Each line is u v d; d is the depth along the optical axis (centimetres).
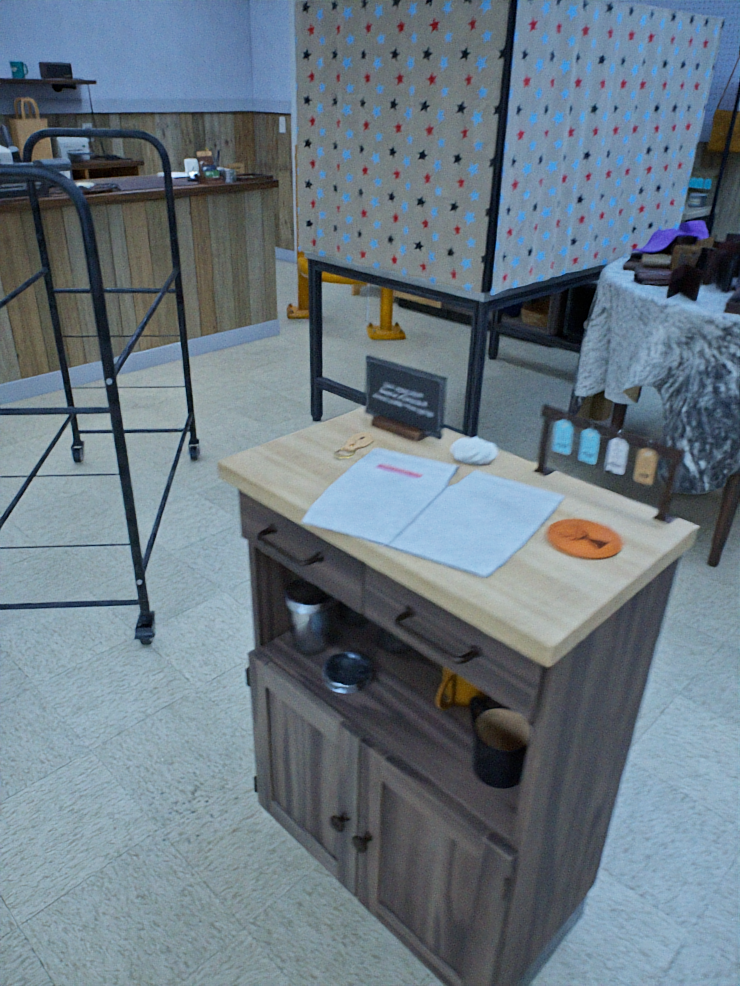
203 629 223.0
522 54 231.9
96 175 566.2
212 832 163.2
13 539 263.8
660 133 307.1
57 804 168.6
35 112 519.9
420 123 257.8
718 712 197.7
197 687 201.8
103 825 164.1
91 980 136.0
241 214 430.2
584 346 274.0
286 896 150.8
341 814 134.0
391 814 123.1
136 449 329.2
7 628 221.6
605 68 263.6
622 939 144.6
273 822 165.7
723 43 382.0
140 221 388.6
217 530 271.8
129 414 363.0
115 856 157.7
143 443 334.7
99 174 567.7
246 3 602.9
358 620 147.0
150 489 297.7
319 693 129.5
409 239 277.7
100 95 548.2
